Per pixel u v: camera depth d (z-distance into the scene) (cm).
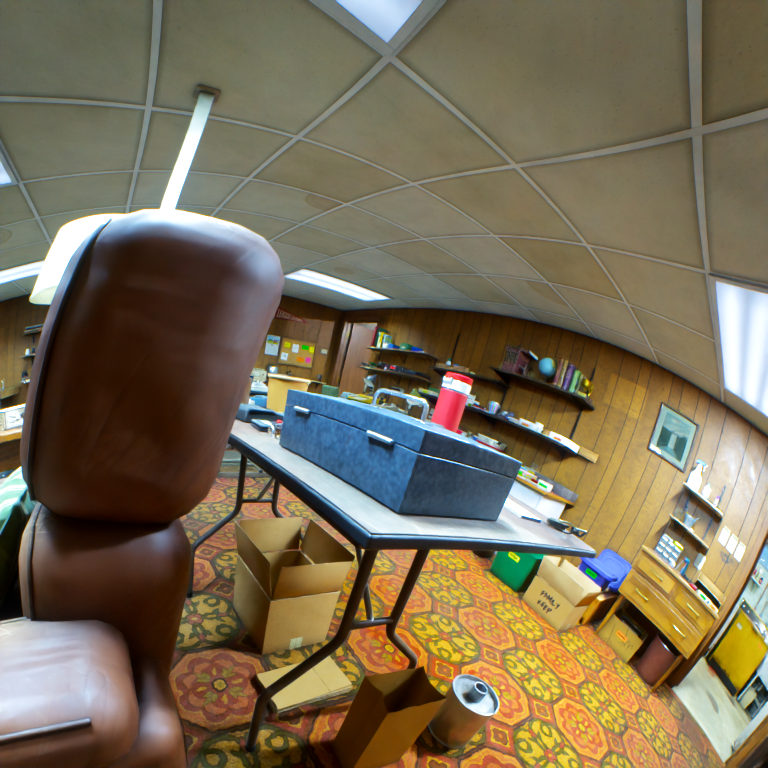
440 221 78.0
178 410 22.6
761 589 171.4
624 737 124.1
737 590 106.3
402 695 93.1
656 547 157.7
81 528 28.1
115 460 23.2
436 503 34.2
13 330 224.6
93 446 21.6
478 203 45.7
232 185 65.2
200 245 13.0
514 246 73.2
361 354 431.5
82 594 30.0
